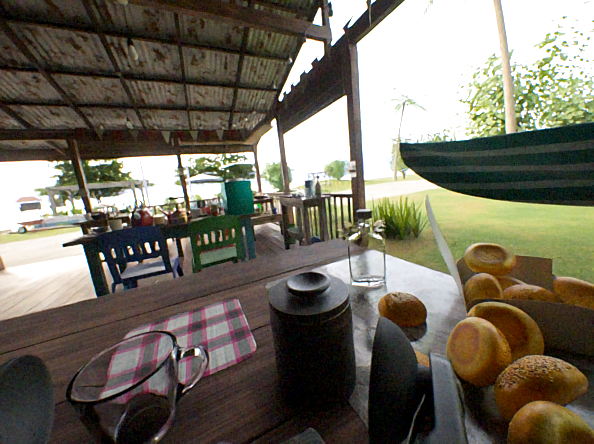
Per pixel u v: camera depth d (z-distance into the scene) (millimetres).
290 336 218
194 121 4595
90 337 397
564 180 972
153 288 581
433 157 1475
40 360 91
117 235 1383
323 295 239
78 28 2419
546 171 987
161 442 216
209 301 484
